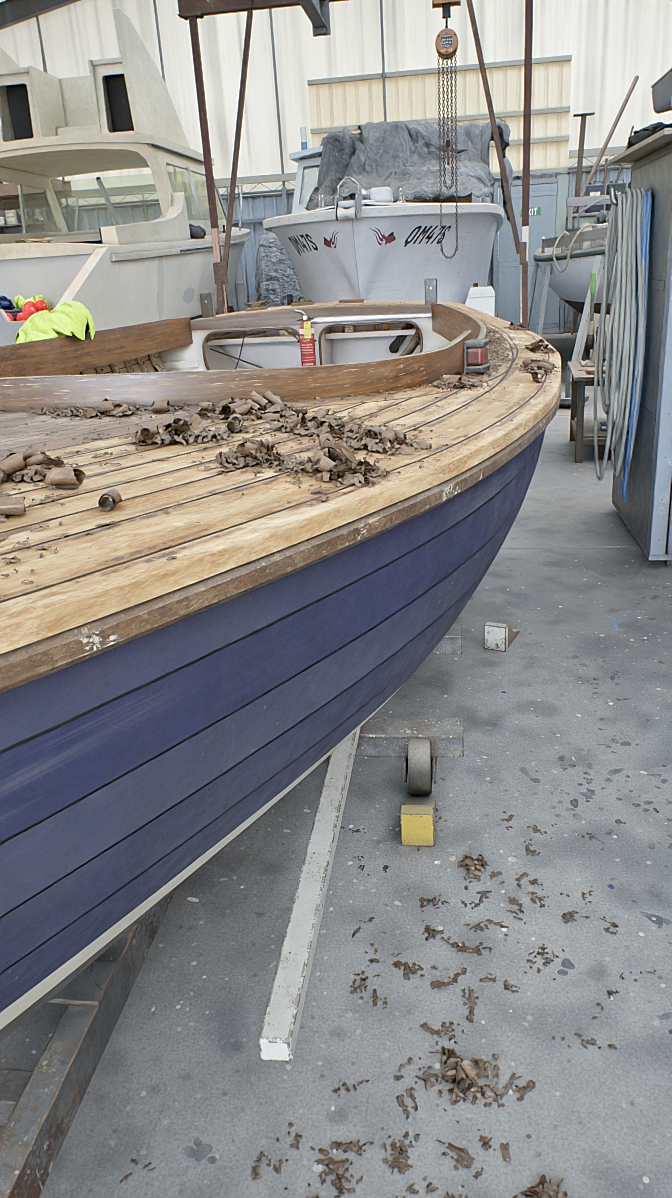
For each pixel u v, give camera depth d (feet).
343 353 17.598
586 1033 4.474
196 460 3.113
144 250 22.053
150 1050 4.539
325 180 28.648
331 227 23.676
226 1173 3.894
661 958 4.913
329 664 3.096
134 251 21.527
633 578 10.556
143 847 2.670
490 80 39.167
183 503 2.592
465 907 5.388
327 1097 4.220
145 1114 4.193
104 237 21.109
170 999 4.851
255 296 44.070
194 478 2.870
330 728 3.506
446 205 24.282
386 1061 4.390
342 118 40.421
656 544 10.667
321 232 24.163
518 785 6.598
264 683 2.759
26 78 25.528
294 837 6.163
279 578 2.474
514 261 41.148
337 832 5.177
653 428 10.444
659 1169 3.793
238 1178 3.870
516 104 39.349
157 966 5.089
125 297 21.314
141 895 2.922
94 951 2.960
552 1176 3.793
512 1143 3.945
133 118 24.384
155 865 2.835
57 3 39.757
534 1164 3.848
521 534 12.488
